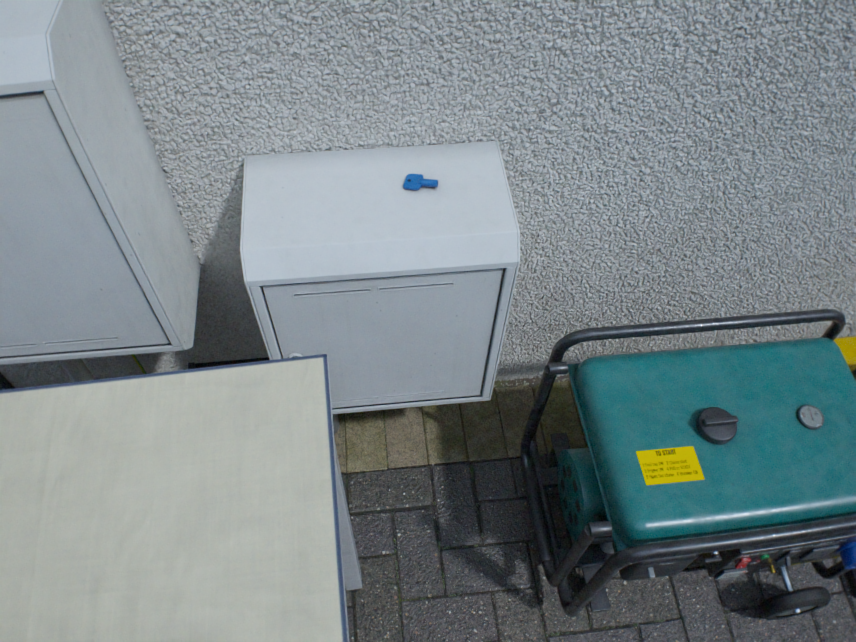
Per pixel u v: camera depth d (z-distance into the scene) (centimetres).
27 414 72.8
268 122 104.3
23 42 69.1
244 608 62.2
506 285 106.2
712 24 97.7
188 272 119.6
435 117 106.7
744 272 149.8
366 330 113.4
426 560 153.0
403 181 105.7
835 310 130.5
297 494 68.3
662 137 115.0
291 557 64.8
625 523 110.9
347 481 163.4
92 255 94.0
